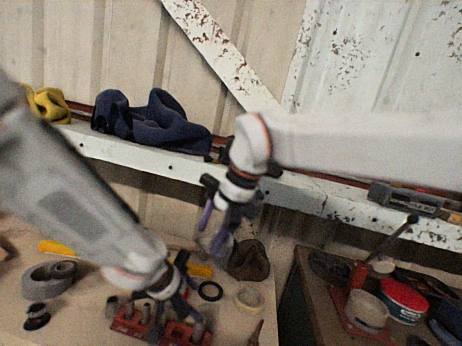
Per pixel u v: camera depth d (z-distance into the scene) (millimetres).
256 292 754
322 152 264
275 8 820
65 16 938
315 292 663
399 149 209
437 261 922
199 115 949
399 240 928
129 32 914
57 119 782
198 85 917
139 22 899
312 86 861
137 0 882
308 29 808
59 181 219
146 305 559
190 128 710
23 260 691
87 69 974
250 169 358
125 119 770
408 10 765
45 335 499
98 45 962
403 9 753
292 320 788
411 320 605
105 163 1062
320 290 677
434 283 856
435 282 855
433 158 195
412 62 782
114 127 751
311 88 865
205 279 790
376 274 848
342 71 825
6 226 828
